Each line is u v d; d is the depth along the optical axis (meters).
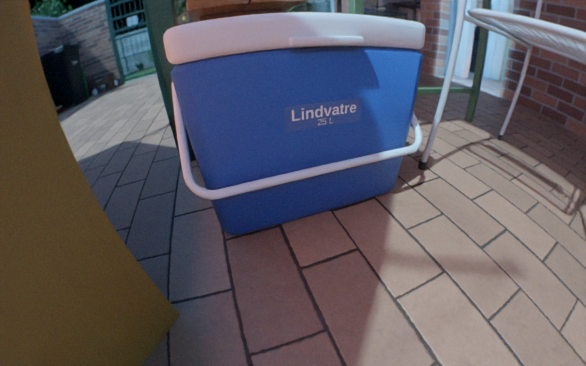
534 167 0.575
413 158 0.646
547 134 0.833
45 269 0.131
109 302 0.196
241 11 0.578
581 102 0.798
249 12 0.586
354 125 0.376
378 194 0.503
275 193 0.404
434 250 0.375
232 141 0.325
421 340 0.254
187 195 0.560
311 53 0.287
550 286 0.256
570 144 0.742
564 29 0.172
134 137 0.976
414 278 0.336
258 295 0.336
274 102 0.312
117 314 0.205
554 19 0.758
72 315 0.153
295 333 0.285
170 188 0.591
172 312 0.291
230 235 0.443
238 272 0.372
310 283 0.349
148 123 1.138
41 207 0.127
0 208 0.093
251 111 0.309
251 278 0.362
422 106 1.089
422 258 0.365
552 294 0.243
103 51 3.338
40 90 0.109
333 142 0.382
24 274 0.112
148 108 1.464
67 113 2.347
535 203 0.436
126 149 0.863
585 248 0.286
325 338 0.276
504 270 0.312
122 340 0.210
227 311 0.314
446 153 0.665
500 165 0.594
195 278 0.363
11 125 0.094
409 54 0.328
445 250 0.371
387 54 0.318
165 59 0.527
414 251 0.379
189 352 0.261
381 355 0.248
